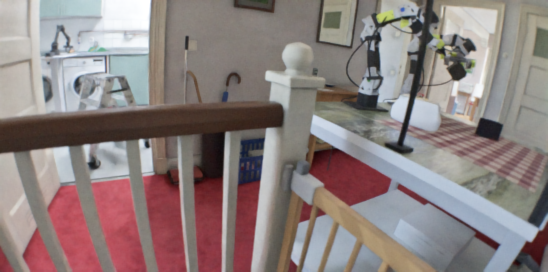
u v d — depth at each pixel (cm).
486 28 558.5
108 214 148.8
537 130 193.7
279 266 75.9
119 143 253.2
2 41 87.4
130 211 155.8
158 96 183.7
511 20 198.9
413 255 38.0
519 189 46.6
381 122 90.6
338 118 88.8
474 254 107.4
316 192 57.7
